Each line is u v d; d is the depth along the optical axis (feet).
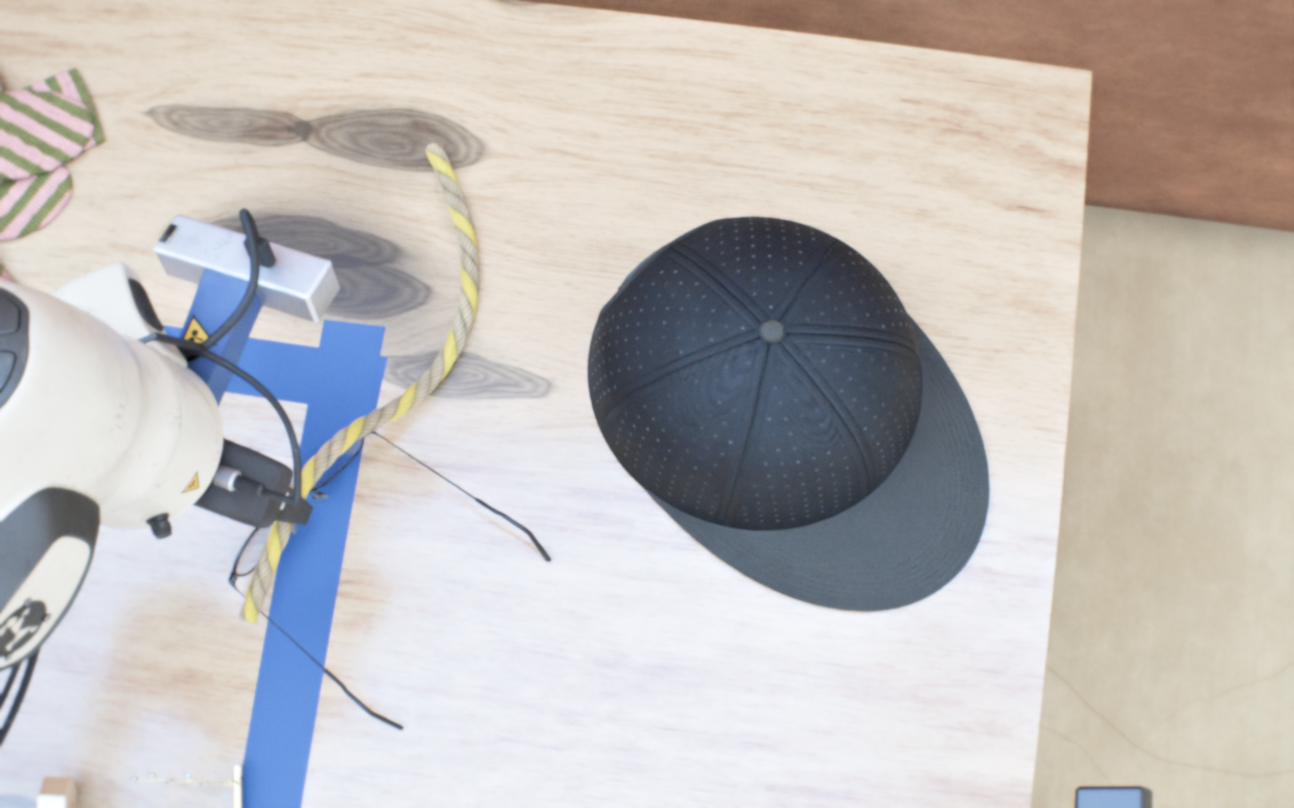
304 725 3.410
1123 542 6.088
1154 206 6.345
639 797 3.379
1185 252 6.374
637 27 3.810
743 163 3.726
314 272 2.800
